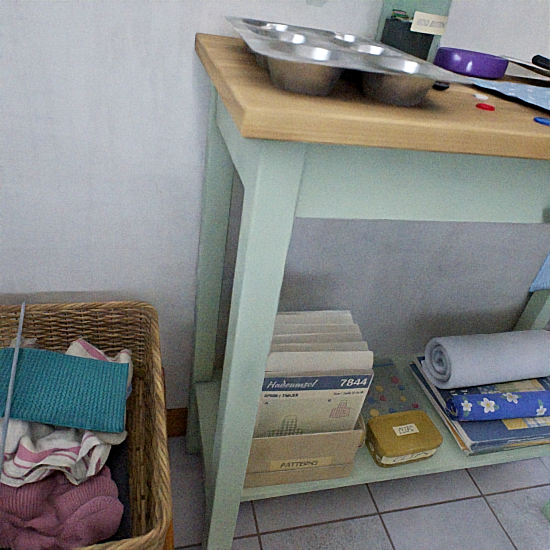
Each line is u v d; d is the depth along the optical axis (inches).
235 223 29.59
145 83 23.71
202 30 22.96
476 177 16.25
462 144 14.15
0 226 26.12
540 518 38.25
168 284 31.02
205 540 26.77
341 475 28.65
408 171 15.44
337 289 34.89
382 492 38.07
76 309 27.79
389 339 39.57
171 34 22.74
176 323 33.08
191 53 23.42
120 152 25.37
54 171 25.11
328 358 24.20
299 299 34.56
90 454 19.71
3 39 21.25
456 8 25.26
